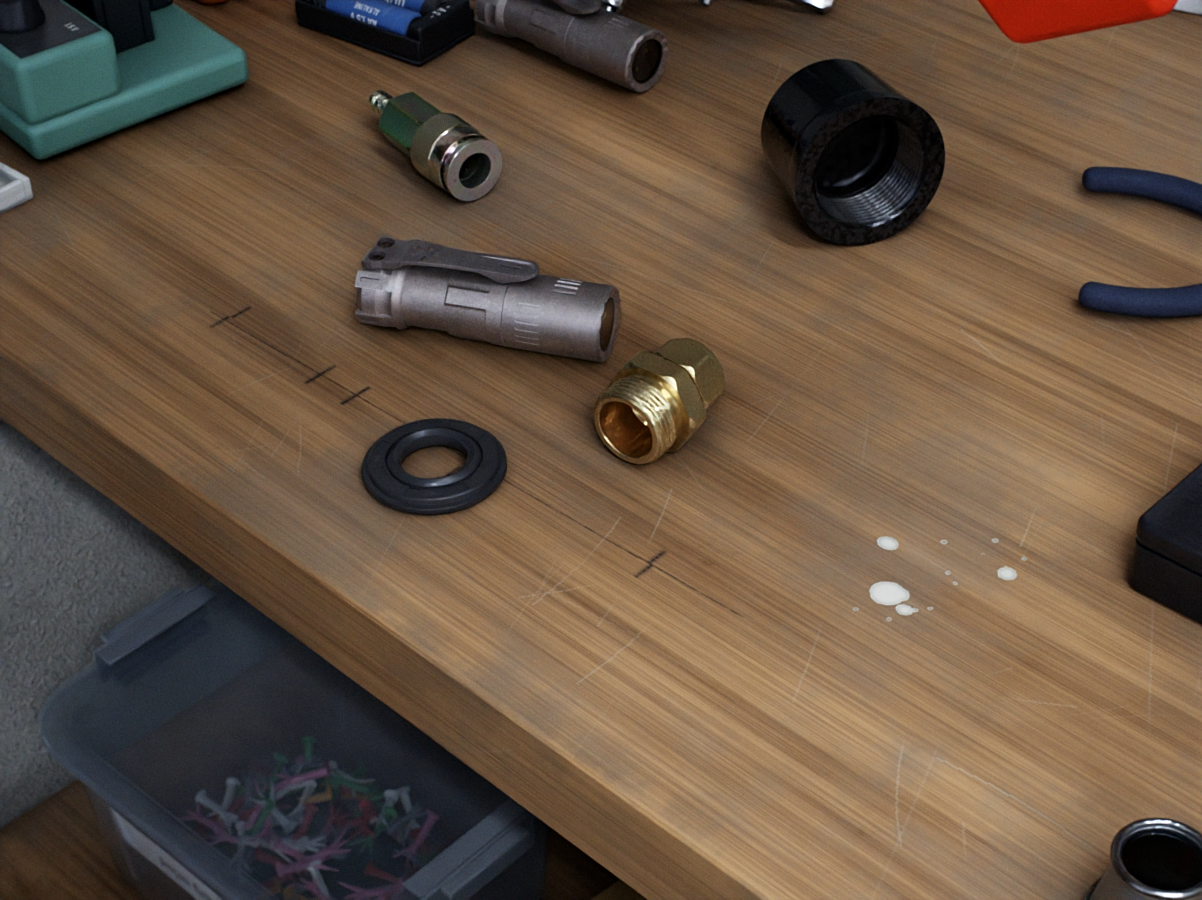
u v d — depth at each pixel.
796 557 0.638
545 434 0.688
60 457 0.737
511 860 1.300
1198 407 0.689
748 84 0.863
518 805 1.300
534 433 0.688
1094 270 0.752
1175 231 0.770
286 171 0.820
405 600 0.628
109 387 0.714
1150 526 0.606
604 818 0.579
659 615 0.620
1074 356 0.713
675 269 0.760
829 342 0.723
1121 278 0.747
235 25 0.916
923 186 0.763
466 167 0.803
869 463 0.672
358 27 0.890
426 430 0.680
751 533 0.647
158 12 0.886
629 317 0.738
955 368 0.709
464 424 0.684
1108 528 0.644
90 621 1.555
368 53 0.892
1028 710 0.586
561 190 0.804
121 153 0.834
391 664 0.628
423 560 0.642
